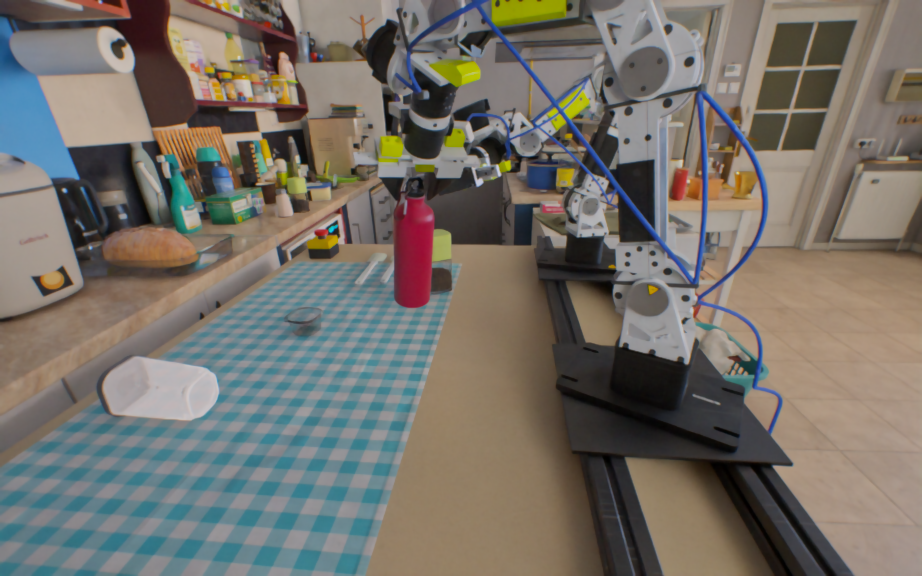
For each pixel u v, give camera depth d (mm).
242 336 783
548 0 396
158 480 472
